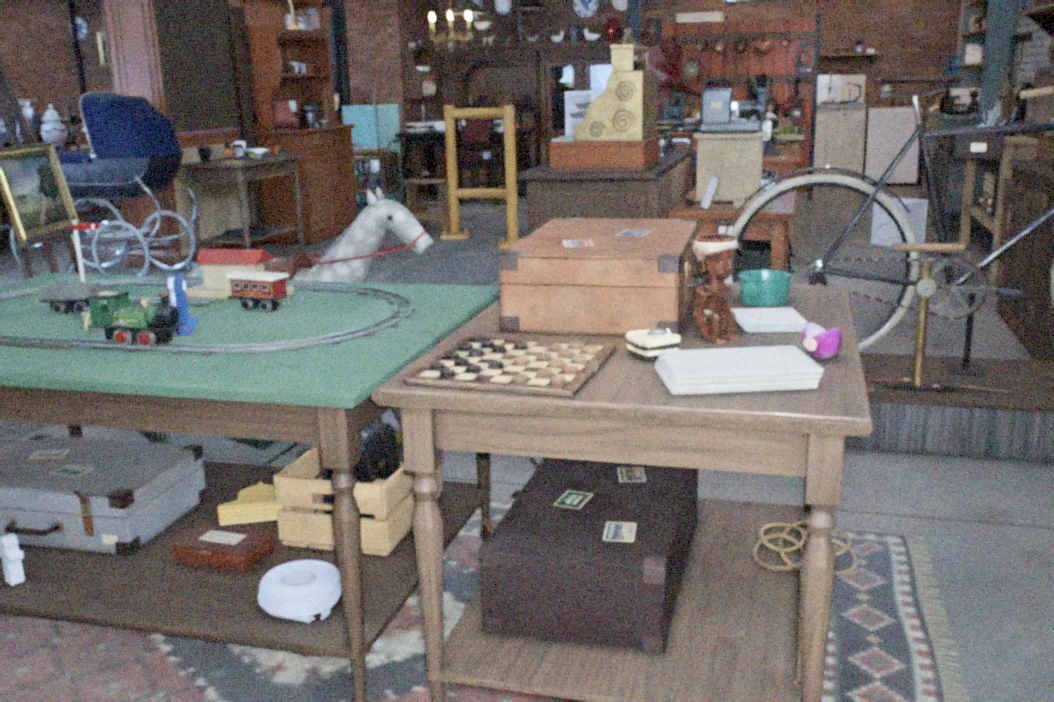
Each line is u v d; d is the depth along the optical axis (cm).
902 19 1128.5
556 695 179.4
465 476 329.2
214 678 219.3
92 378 186.6
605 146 414.0
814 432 150.4
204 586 219.4
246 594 215.4
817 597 160.6
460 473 331.8
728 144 431.8
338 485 182.7
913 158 1109.3
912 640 227.4
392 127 1079.6
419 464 173.1
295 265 309.0
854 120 1116.9
